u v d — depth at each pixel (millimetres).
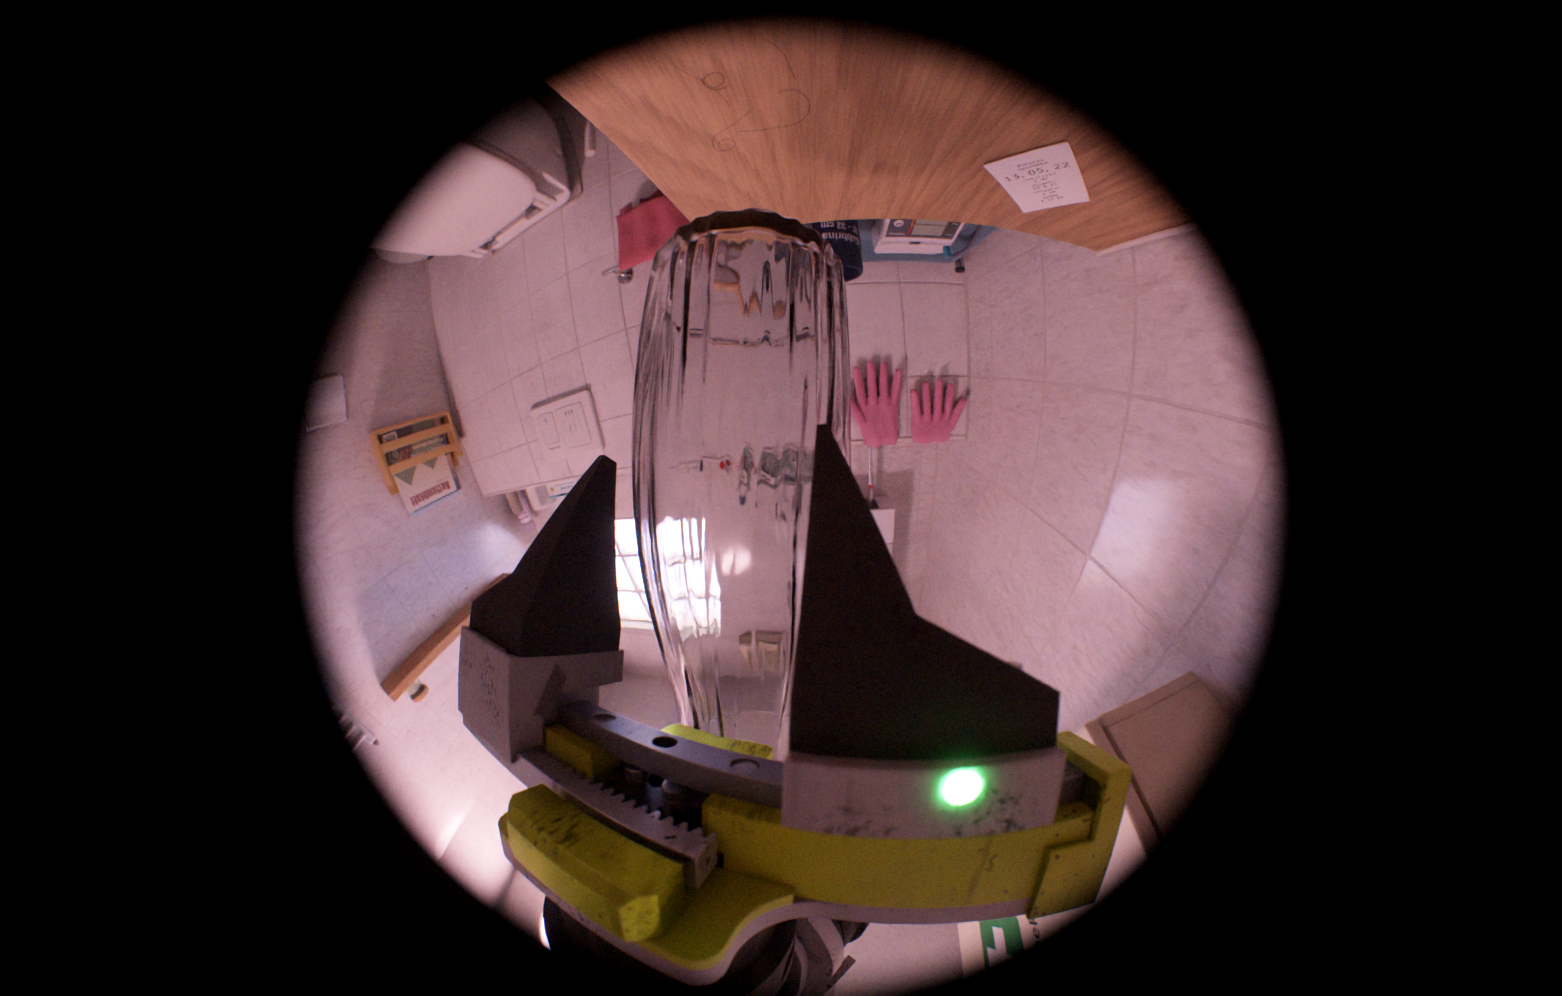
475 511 771
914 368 549
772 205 161
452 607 633
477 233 301
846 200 158
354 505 334
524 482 755
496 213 282
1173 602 143
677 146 85
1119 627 208
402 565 477
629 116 56
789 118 76
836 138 91
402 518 489
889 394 579
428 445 561
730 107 65
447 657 570
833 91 58
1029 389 356
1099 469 244
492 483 771
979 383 505
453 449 640
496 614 55
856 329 527
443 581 615
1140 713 110
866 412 583
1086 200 91
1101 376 216
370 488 383
